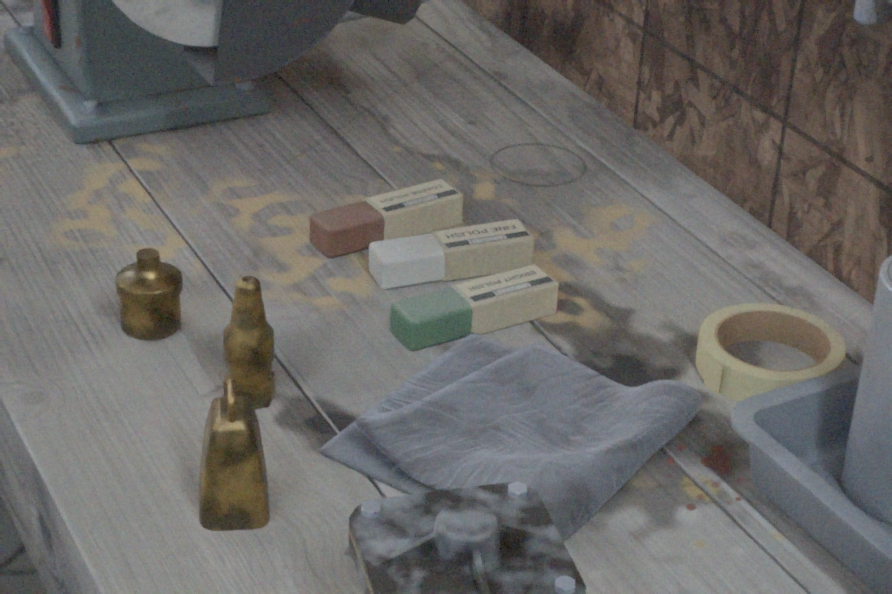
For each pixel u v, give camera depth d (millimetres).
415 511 951
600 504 1068
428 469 1094
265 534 1045
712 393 1197
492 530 908
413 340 1221
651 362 1228
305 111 1563
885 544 980
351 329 1250
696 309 1294
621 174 1481
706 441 1148
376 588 894
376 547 923
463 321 1236
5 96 1563
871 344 1048
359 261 1334
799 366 1232
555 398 1166
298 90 1601
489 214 1408
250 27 1361
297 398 1171
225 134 1516
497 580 904
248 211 1396
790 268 1353
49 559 1148
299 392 1177
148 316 1213
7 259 1313
